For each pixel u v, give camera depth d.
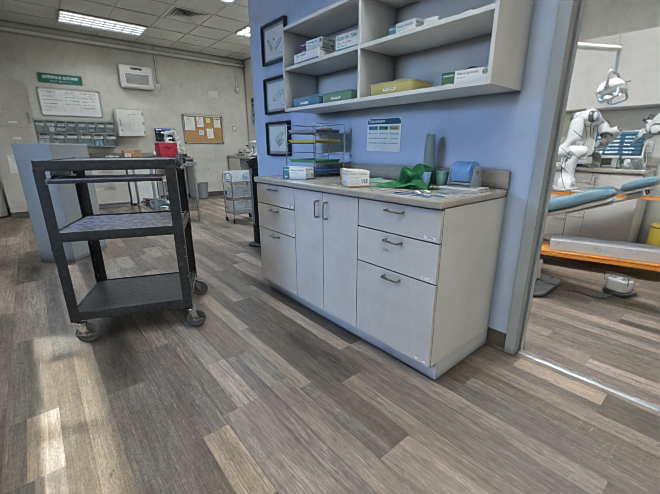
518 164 1.738
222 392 1.646
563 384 1.697
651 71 3.213
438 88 1.650
